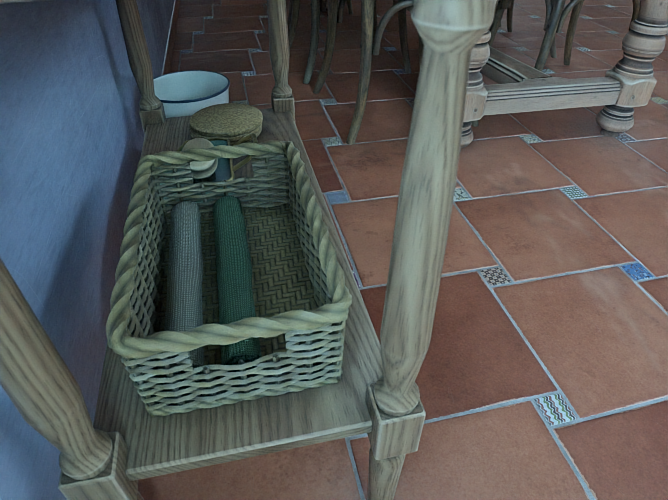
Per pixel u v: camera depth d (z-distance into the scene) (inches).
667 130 62.51
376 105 67.72
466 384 31.60
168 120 41.24
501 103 53.23
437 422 29.45
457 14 9.11
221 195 31.33
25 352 12.17
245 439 18.48
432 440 28.52
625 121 58.19
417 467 27.21
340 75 77.23
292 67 80.19
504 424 29.34
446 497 25.89
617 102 56.47
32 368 12.51
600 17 110.67
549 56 86.39
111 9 40.72
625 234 44.56
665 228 45.35
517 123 63.48
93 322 25.95
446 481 26.58
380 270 40.40
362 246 42.89
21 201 19.31
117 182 35.34
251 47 88.90
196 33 96.38
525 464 27.33
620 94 55.84
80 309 24.29
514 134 60.86
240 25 101.22
